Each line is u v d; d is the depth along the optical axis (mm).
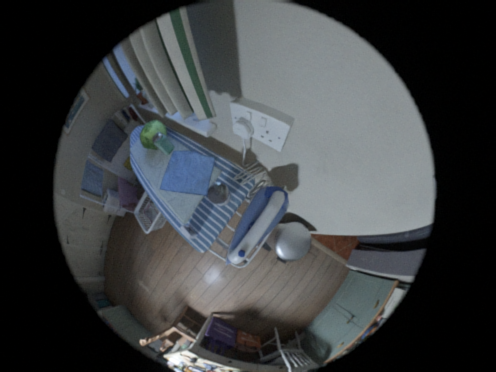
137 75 78
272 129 221
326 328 415
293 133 232
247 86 186
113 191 1008
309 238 583
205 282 1000
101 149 588
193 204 387
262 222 240
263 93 184
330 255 1012
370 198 185
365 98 65
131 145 529
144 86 111
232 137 409
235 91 214
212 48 113
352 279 736
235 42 92
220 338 505
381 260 436
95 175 526
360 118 97
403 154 53
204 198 396
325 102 125
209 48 114
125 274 930
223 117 331
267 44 81
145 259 1058
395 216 122
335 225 434
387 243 506
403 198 82
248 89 192
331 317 523
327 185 289
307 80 111
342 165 200
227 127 370
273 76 138
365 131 105
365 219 245
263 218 242
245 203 1253
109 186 976
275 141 248
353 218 296
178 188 408
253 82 170
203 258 1089
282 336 656
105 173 840
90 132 356
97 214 812
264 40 75
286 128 196
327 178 268
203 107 159
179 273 1026
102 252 900
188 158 446
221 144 517
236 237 312
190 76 100
